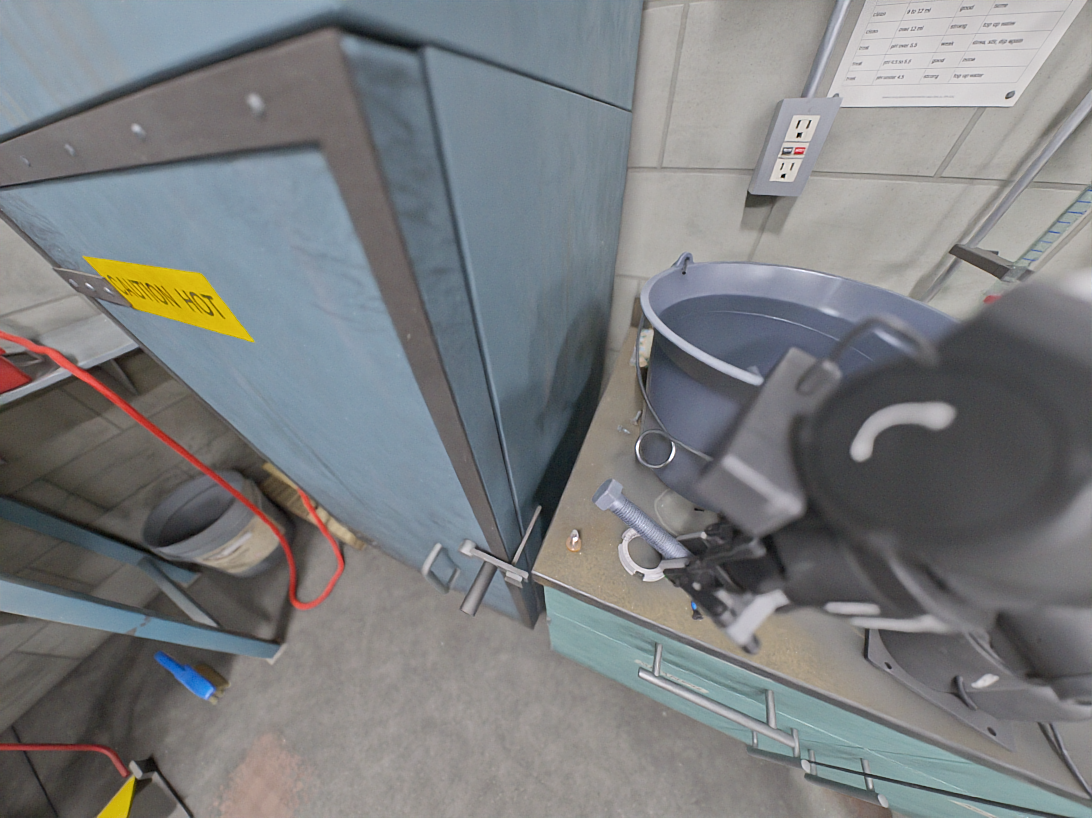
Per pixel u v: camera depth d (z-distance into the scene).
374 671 0.917
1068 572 0.057
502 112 0.175
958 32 0.318
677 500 0.383
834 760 0.467
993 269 0.345
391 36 0.109
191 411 1.073
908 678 0.239
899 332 0.109
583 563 0.331
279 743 0.795
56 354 0.591
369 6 0.096
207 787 0.731
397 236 0.134
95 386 0.612
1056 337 0.056
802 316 0.388
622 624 0.369
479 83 0.152
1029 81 0.318
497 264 0.214
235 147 0.135
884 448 0.080
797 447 0.117
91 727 0.811
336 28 0.097
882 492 0.077
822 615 0.282
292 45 0.096
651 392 0.365
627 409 0.512
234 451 1.233
